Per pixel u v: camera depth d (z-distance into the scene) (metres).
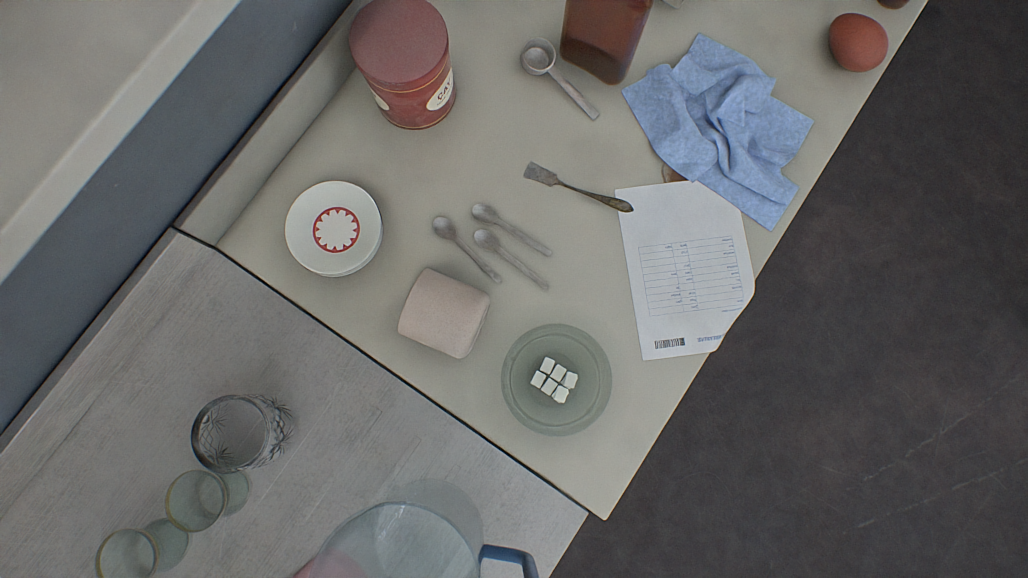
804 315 1.617
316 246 0.725
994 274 1.639
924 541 1.517
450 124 0.772
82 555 0.679
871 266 1.641
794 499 1.534
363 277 0.736
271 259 0.740
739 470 1.546
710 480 1.541
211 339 0.722
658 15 0.800
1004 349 1.603
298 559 0.679
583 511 0.689
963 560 1.509
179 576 0.675
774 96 0.780
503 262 0.740
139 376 0.714
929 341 1.606
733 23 0.798
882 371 1.591
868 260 1.644
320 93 0.747
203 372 0.715
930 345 1.604
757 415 1.570
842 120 0.775
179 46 0.276
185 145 0.619
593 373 0.717
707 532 1.519
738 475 1.543
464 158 0.764
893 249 1.650
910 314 1.618
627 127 0.772
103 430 0.703
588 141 0.768
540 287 0.735
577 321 0.728
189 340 0.722
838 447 1.557
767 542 1.515
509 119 0.773
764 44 0.793
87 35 0.267
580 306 0.731
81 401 0.686
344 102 0.777
